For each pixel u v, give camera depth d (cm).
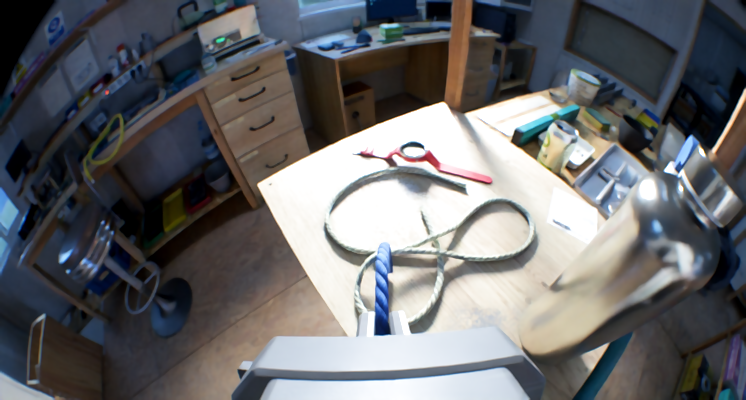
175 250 140.0
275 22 115.9
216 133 104.0
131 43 59.8
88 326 105.0
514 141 55.1
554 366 26.2
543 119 56.3
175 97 73.6
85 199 64.3
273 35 122.7
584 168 53.8
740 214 86.2
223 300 122.4
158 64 83.2
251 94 101.4
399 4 134.4
